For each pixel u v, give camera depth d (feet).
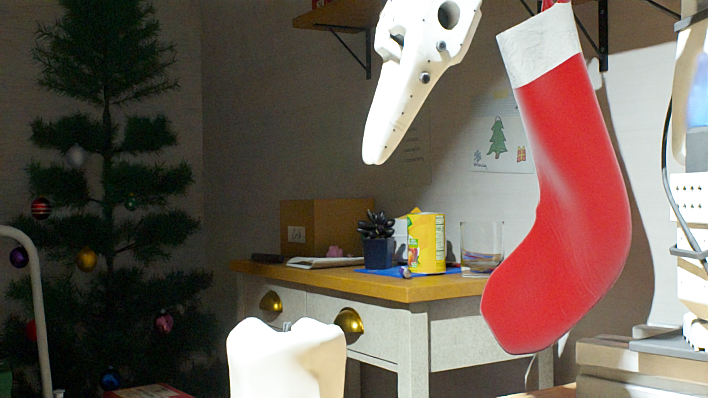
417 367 4.662
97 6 8.212
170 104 10.667
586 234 4.345
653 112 4.653
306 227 6.587
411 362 4.640
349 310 5.210
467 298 4.900
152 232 8.552
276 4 8.863
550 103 4.267
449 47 1.520
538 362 5.153
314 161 8.187
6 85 9.633
